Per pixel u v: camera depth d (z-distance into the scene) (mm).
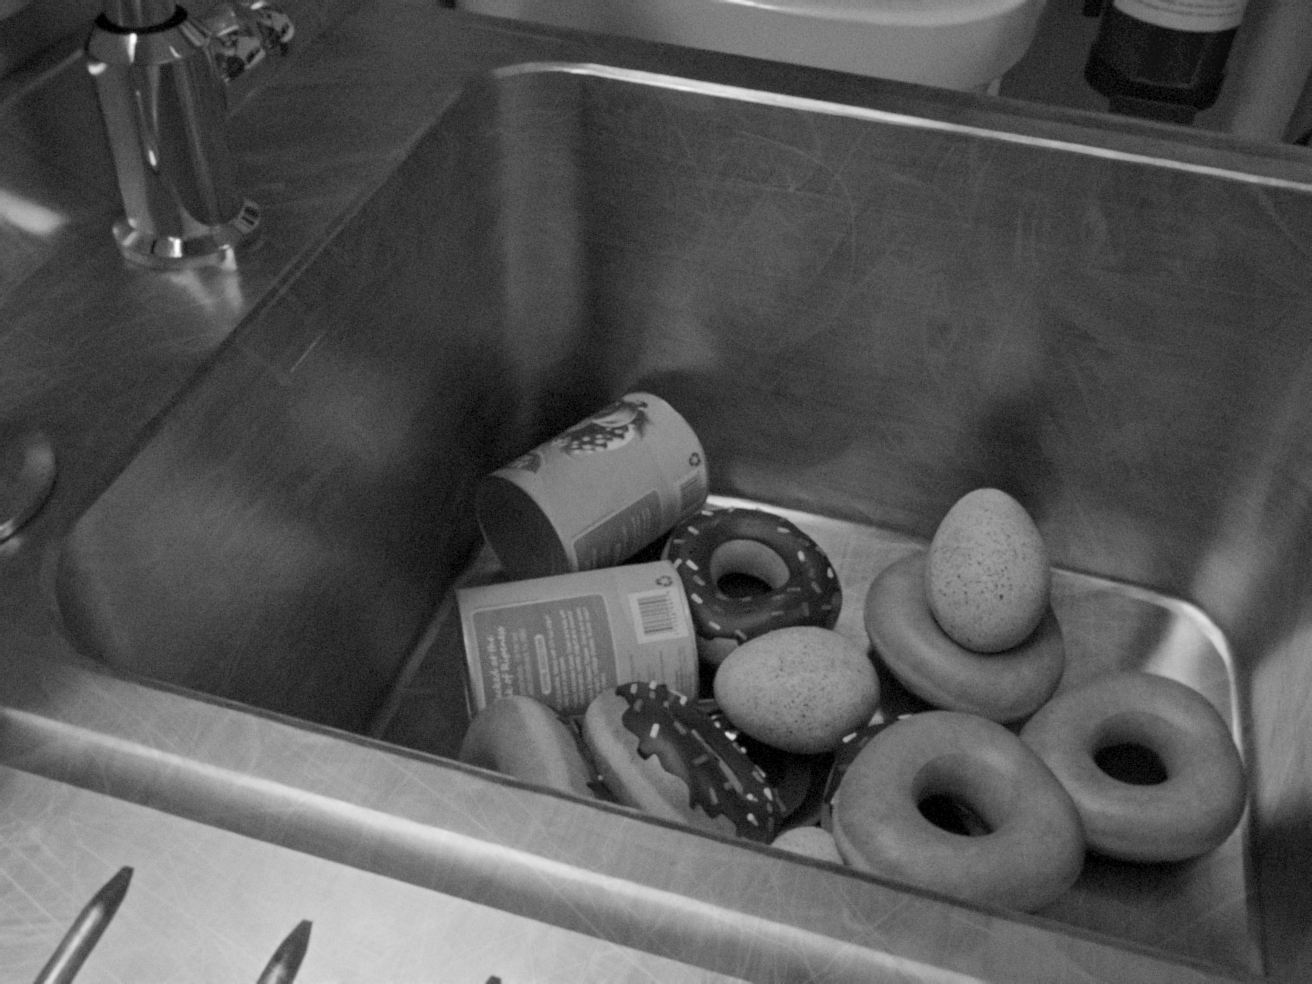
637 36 753
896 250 619
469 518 693
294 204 500
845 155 596
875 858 477
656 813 498
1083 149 567
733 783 507
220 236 466
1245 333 596
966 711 610
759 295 655
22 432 384
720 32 738
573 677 565
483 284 648
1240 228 567
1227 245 573
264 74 479
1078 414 646
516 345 691
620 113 614
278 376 468
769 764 603
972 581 593
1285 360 598
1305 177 554
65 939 278
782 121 595
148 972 275
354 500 549
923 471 694
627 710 516
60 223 464
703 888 289
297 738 314
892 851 475
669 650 574
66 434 394
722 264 649
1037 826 488
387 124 552
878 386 669
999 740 526
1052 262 601
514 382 704
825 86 599
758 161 610
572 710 571
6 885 289
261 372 456
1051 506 685
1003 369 642
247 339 443
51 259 463
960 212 598
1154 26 1349
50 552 359
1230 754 571
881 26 715
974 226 600
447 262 601
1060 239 593
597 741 514
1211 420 628
